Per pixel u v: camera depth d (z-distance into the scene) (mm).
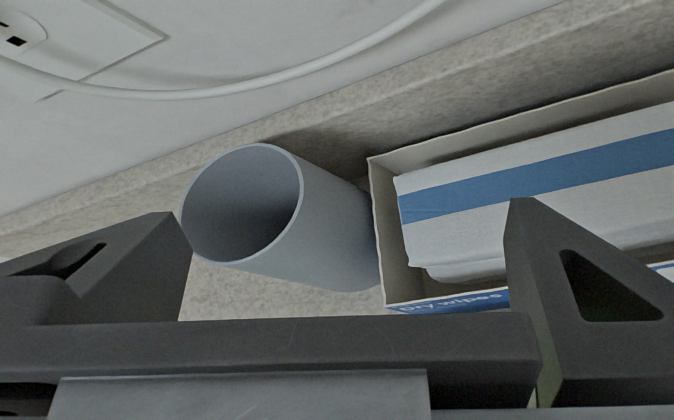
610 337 98
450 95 302
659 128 253
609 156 260
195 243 310
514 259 125
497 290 270
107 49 272
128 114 332
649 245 267
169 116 337
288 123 326
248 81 278
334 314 361
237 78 308
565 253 114
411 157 331
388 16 272
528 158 278
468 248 278
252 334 75
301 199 276
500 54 274
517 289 124
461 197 289
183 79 305
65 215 409
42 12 247
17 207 437
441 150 325
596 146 264
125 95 278
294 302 379
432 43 292
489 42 278
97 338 77
